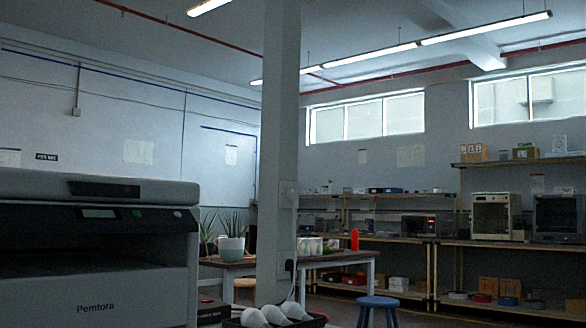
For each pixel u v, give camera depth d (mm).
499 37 4842
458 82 5747
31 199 744
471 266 5445
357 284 5655
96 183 767
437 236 5231
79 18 4555
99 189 770
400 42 5090
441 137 5837
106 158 5483
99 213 778
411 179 6064
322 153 7081
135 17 4537
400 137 6223
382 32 4822
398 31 4783
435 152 5874
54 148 5033
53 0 4143
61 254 1069
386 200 6282
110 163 5518
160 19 4585
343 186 6771
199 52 5547
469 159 5289
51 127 5018
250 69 6186
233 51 5497
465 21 4430
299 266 2979
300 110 7453
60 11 4384
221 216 6737
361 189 6253
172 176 6157
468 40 4540
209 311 1240
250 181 7188
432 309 5109
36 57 4897
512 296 4853
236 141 7014
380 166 6390
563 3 3991
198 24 4705
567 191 4374
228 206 6842
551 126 4992
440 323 4434
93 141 5372
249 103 7218
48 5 4246
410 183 6068
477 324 4396
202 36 4777
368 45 5209
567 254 4778
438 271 5709
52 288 729
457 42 4604
